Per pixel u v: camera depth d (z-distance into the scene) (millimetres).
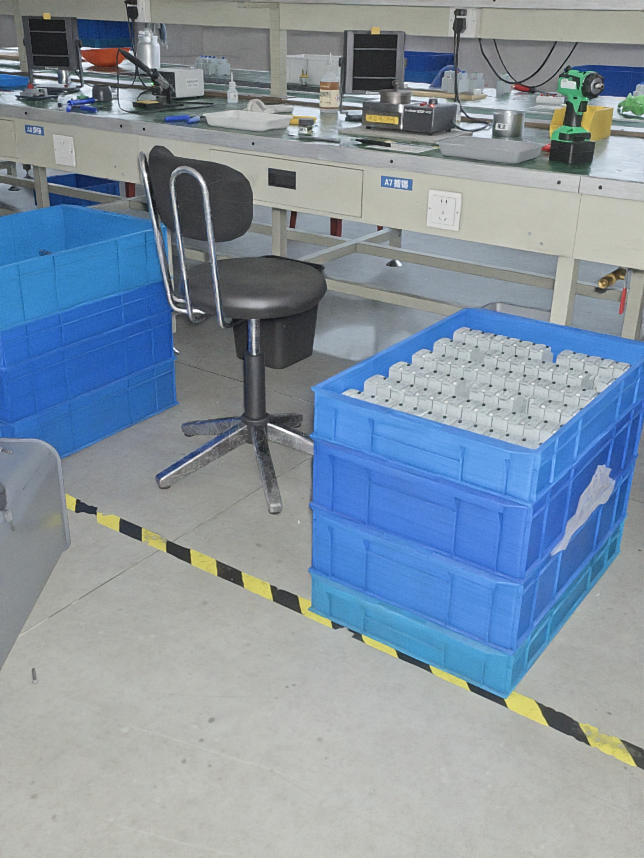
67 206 2634
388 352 1756
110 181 5053
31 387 2210
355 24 2893
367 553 1642
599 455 1677
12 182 4927
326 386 1604
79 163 2819
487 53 6103
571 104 2059
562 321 2186
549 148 2230
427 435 1453
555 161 2104
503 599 1508
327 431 1605
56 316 2217
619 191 1889
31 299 2143
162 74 3127
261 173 2426
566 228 2000
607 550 1913
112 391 2441
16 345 2141
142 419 2557
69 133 2799
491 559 1493
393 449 1533
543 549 1545
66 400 2314
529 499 1416
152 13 3344
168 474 2212
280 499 2119
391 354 1768
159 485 2213
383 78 2700
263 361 2225
